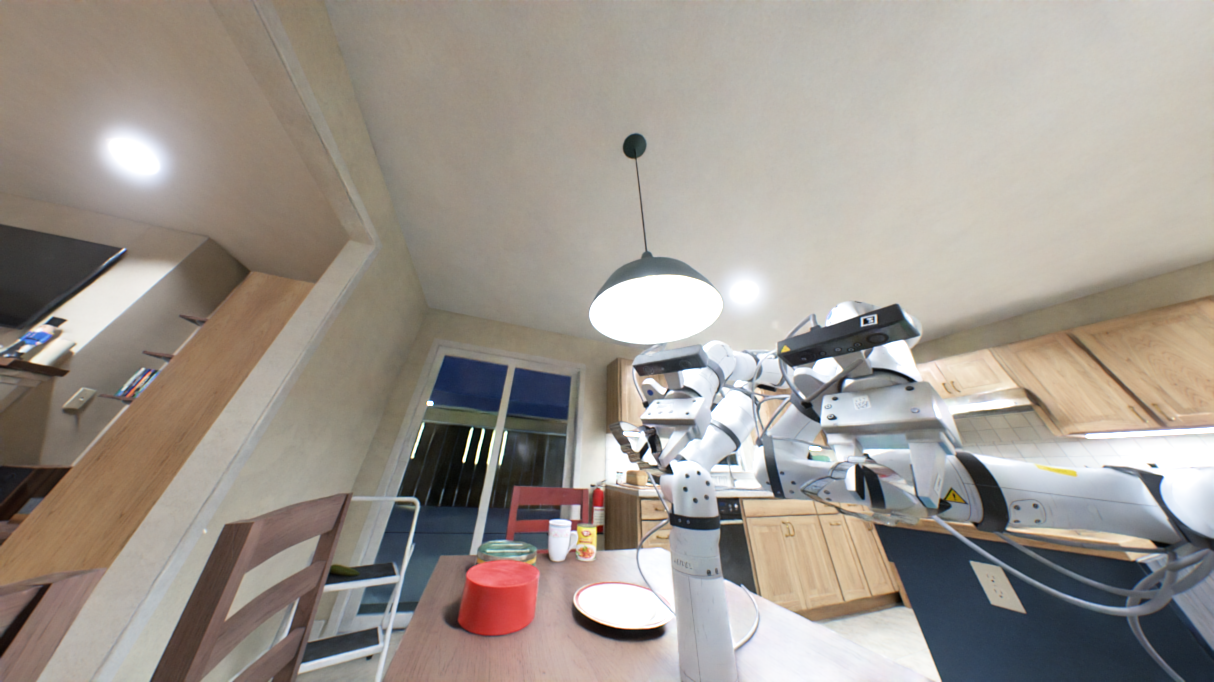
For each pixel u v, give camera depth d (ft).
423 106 3.688
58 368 4.271
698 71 3.208
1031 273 5.857
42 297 4.556
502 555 2.394
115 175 4.808
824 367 1.380
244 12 2.230
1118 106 3.135
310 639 4.725
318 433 4.422
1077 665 2.138
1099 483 0.963
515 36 3.015
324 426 4.549
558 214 5.265
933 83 3.117
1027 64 2.888
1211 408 4.549
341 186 3.782
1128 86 2.963
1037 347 6.467
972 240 5.156
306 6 2.631
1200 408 4.633
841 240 5.395
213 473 2.837
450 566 2.549
